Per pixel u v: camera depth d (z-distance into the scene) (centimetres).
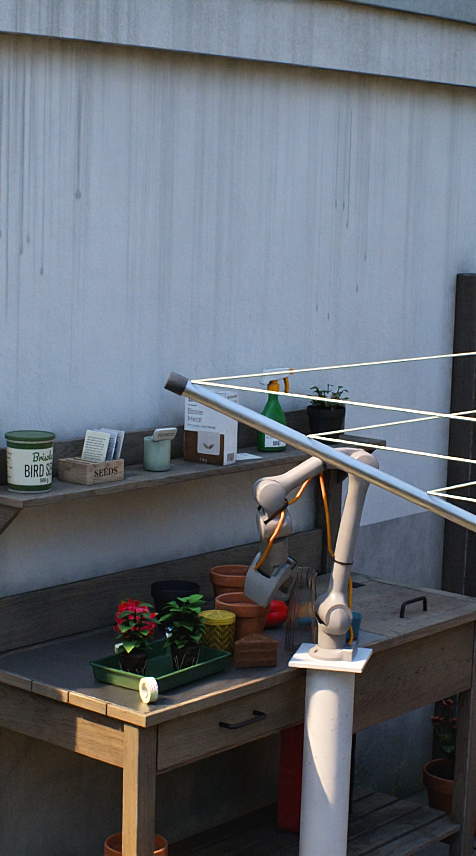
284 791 461.6
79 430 417.4
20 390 400.6
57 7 386.1
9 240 392.0
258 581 395.1
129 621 377.9
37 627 408.6
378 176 500.0
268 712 394.3
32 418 404.7
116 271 420.5
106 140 412.1
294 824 461.2
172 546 449.3
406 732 549.2
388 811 480.3
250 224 457.7
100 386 421.2
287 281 473.0
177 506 448.9
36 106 393.1
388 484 236.7
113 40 401.3
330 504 490.9
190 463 432.6
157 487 442.0
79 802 433.5
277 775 497.9
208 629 395.7
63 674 384.3
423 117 514.2
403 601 462.8
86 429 419.2
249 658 393.7
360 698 423.7
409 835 462.4
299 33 454.4
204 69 436.0
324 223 482.7
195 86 434.2
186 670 376.9
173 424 443.7
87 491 392.0
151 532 442.3
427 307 528.1
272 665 395.7
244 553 466.4
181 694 372.2
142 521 439.1
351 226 492.7
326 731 390.7
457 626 455.2
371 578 488.6
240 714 386.2
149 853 367.5
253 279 461.5
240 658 393.0
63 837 430.5
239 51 436.5
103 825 441.7
